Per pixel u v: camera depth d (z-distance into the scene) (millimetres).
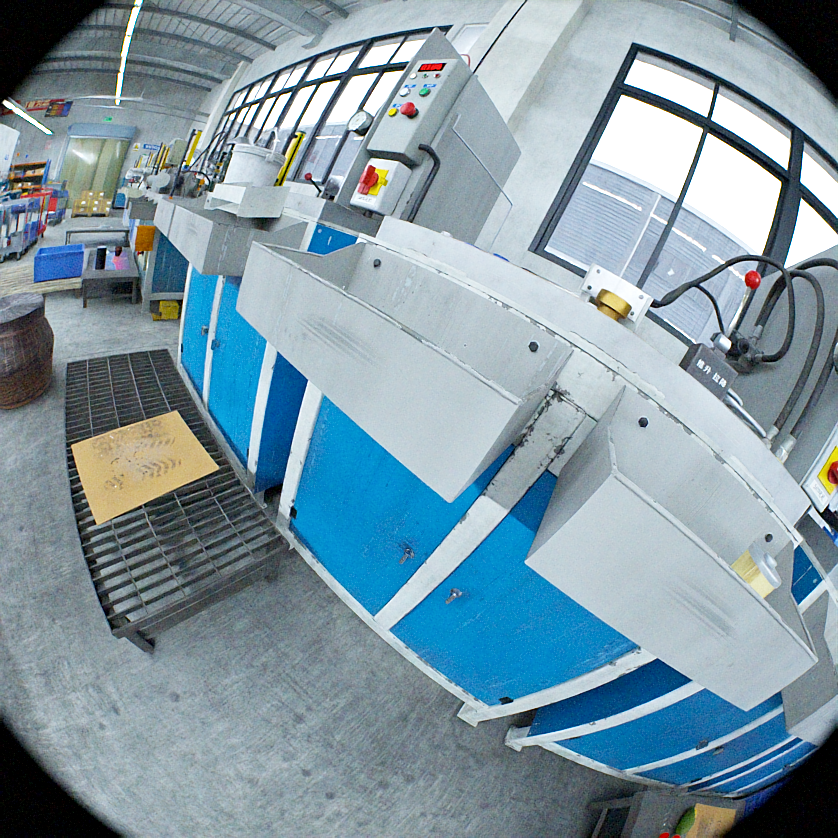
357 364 275
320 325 293
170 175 1303
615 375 342
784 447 260
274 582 832
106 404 731
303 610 798
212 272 476
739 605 120
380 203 564
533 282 391
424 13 1441
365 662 730
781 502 225
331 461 684
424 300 465
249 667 565
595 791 368
